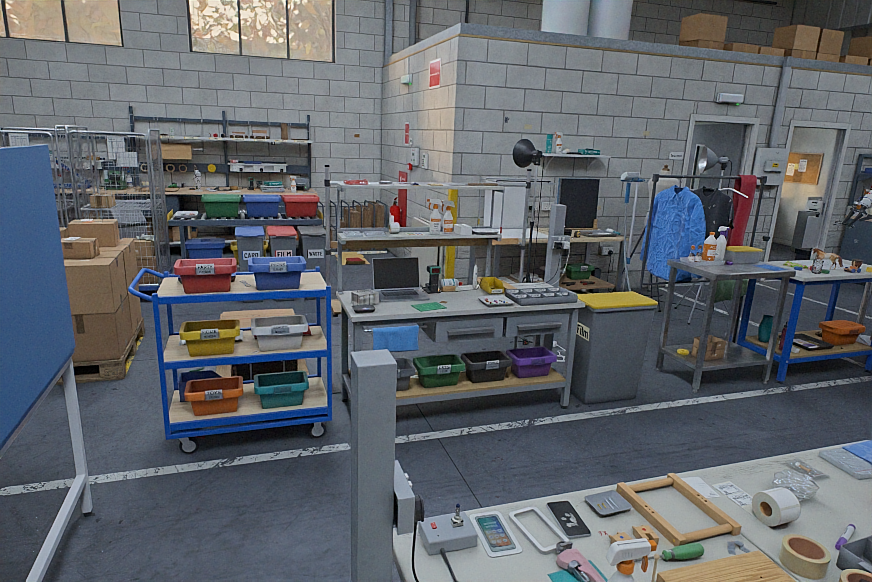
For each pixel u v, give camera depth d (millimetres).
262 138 8060
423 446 3329
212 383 3278
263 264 3030
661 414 3840
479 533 1500
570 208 6376
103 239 4359
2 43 7189
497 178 5908
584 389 3926
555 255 4119
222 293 3009
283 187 8696
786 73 6946
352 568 1310
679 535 1484
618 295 3958
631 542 1155
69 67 7470
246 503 2761
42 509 2661
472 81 5833
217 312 5586
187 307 5703
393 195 8422
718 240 4321
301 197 6386
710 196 4666
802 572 1393
